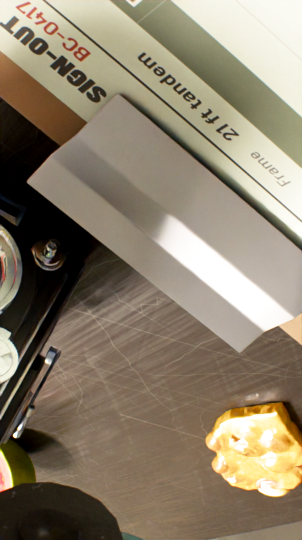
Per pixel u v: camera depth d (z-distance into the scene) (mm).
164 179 353
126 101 340
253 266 368
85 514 103
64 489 105
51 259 401
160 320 450
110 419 546
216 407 490
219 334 391
